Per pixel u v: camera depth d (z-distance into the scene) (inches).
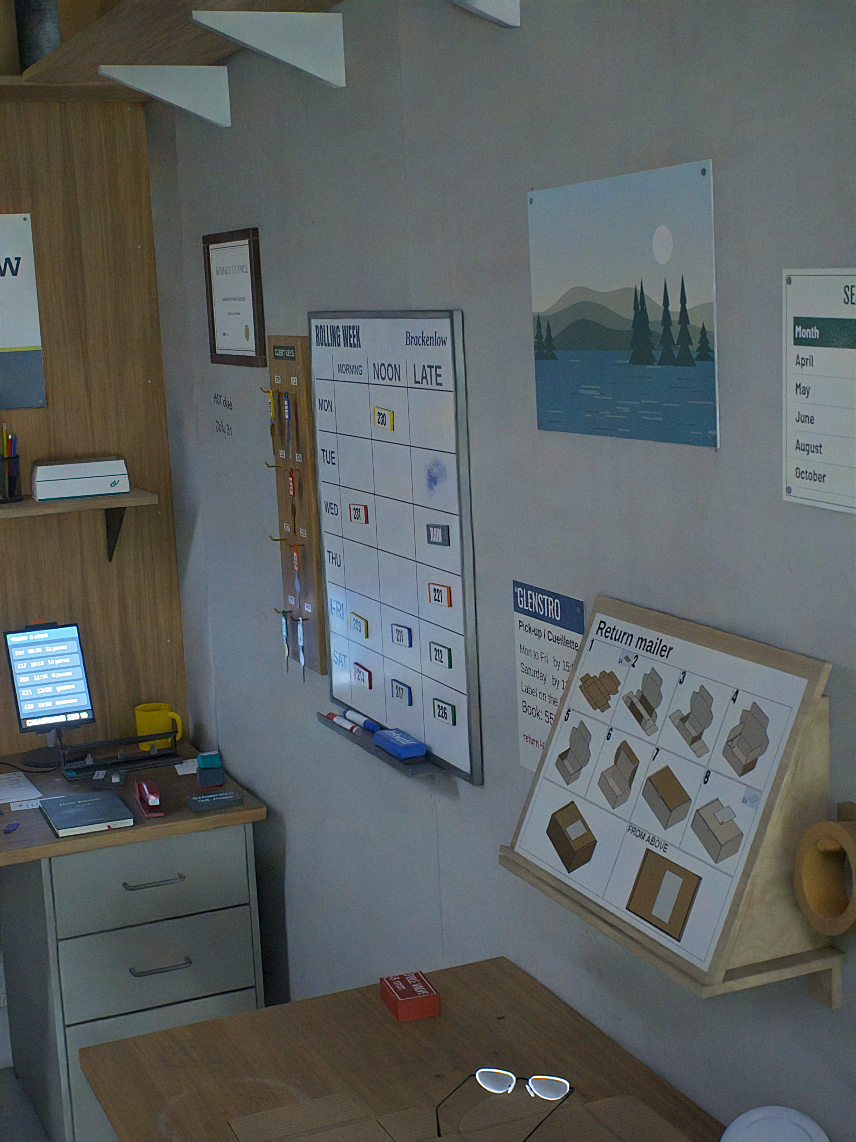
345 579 113.99
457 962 104.63
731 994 75.67
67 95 140.29
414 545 102.31
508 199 87.08
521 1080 81.97
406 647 105.29
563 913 90.32
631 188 75.65
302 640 120.79
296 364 117.58
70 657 149.08
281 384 120.99
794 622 68.17
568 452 84.13
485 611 95.19
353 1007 91.19
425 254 97.36
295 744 129.54
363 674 112.12
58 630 149.56
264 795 138.55
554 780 79.14
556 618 87.05
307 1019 89.97
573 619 85.35
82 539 152.19
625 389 78.06
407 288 100.25
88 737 154.83
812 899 63.71
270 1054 86.06
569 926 89.83
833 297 63.34
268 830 138.60
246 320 128.06
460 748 99.29
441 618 99.75
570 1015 88.92
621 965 84.94
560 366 83.58
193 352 143.39
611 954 85.80
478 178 89.99
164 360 152.24
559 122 81.31
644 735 73.88
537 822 79.31
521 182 85.56
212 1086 82.89
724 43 68.21
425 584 101.41
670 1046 81.27
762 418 68.65
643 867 71.00
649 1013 82.82
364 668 112.19
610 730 76.33
